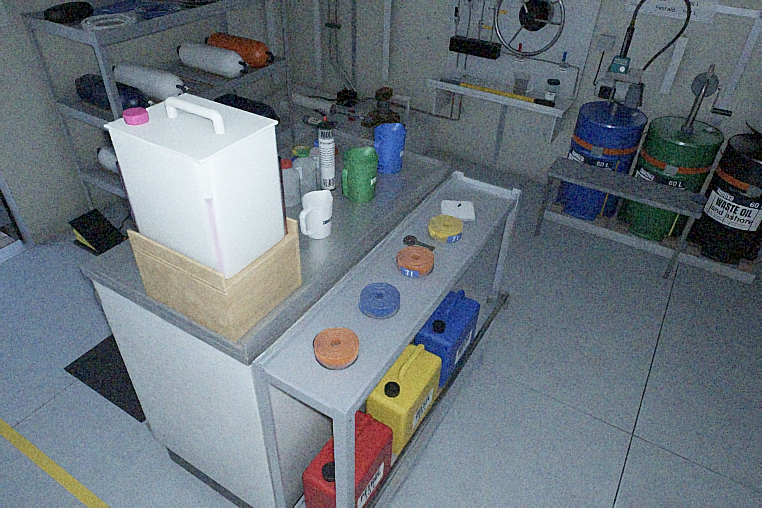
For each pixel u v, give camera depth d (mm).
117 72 2881
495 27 3087
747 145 2717
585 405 2230
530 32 3216
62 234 3076
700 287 2855
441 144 3971
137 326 1499
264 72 3251
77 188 3090
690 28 2805
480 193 1917
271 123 1151
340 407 1178
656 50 2937
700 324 2631
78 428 2080
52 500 1853
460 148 3903
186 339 1371
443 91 3583
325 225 1595
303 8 4000
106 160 2959
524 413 2190
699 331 2593
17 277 2771
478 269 2925
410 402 1778
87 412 2138
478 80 3496
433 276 1543
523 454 2042
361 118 3664
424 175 1949
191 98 1248
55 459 1975
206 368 1397
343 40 3959
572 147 3127
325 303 1415
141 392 1772
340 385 1225
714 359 2452
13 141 2704
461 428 2126
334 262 1454
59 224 3069
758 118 2712
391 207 1773
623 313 2679
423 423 1639
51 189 2959
